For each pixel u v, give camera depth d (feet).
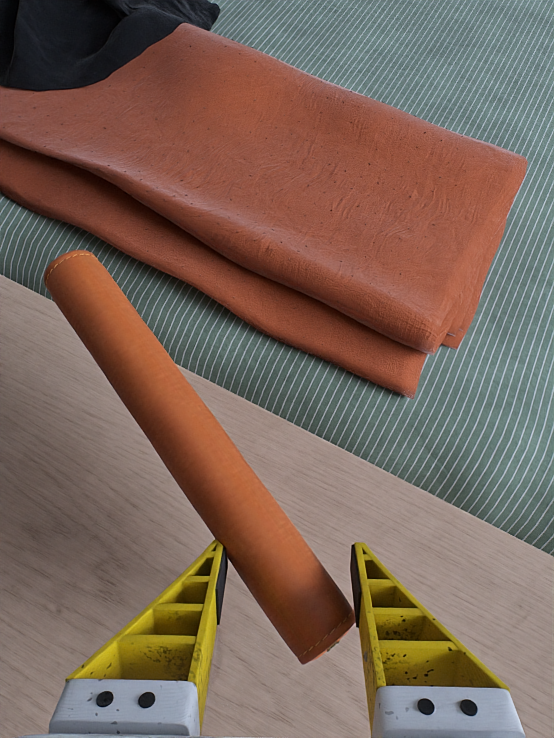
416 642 0.553
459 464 1.893
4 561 1.097
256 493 0.707
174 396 0.749
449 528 1.174
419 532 1.167
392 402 1.939
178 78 2.346
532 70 2.768
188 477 0.715
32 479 1.169
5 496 1.151
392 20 2.875
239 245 1.970
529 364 2.030
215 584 0.631
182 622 0.600
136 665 0.564
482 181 2.213
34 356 1.289
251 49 2.396
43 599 1.072
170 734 0.478
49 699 1.003
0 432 1.208
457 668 0.554
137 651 0.557
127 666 0.565
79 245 2.150
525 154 2.499
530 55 2.829
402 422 1.925
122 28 2.319
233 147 2.267
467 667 0.540
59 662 1.029
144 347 0.778
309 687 1.034
